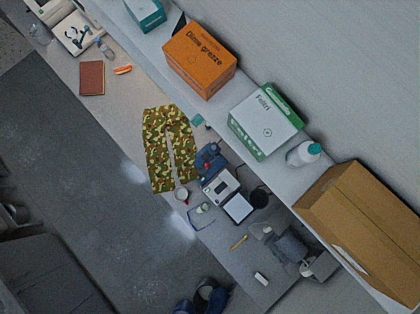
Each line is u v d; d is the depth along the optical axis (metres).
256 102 0.742
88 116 2.648
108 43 1.776
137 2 0.872
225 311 1.986
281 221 1.328
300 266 1.430
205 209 1.537
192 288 2.355
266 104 0.740
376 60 0.446
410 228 0.647
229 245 1.539
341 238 0.647
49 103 2.681
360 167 0.675
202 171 1.549
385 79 0.459
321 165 0.838
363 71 0.486
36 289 1.742
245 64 0.851
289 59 0.641
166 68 0.905
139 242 2.432
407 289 0.624
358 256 0.639
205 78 0.778
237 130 0.797
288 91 0.757
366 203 0.659
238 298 2.001
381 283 0.648
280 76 0.732
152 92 1.710
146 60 1.238
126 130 1.670
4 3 2.213
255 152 0.789
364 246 0.642
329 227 0.652
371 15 0.396
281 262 1.515
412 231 0.646
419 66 0.394
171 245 2.421
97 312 2.055
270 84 0.814
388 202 0.659
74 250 2.432
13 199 2.524
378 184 0.667
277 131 0.726
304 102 0.730
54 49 1.777
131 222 2.463
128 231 2.450
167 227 2.449
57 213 2.493
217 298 2.063
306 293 1.355
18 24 1.815
